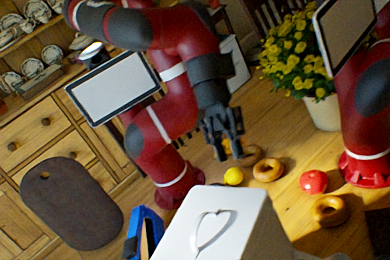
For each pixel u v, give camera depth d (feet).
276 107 5.308
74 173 4.110
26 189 3.990
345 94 3.307
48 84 8.321
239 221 2.530
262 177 4.229
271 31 4.146
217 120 2.679
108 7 2.739
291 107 5.161
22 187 3.966
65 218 4.279
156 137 3.907
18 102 8.322
